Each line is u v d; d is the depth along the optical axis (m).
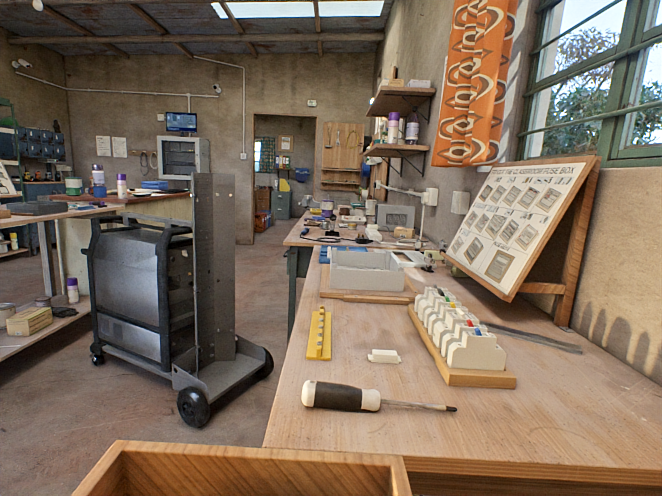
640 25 0.818
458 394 0.517
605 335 0.691
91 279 2.029
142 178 5.682
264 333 2.663
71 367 2.089
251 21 4.214
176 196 3.414
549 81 1.158
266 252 5.384
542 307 0.899
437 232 1.801
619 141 0.861
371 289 0.928
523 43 1.261
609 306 0.686
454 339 0.580
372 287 0.926
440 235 1.751
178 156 5.170
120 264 1.892
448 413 0.474
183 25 4.310
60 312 2.296
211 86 5.385
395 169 3.106
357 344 0.656
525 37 1.257
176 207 3.492
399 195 2.858
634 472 0.397
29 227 4.441
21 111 4.671
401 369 0.578
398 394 0.510
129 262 1.860
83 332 2.531
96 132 5.550
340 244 1.675
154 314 1.825
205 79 5.367
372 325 0.745
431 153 1.988
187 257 1.899
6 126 4.218
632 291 0.636
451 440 0.424
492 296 0.980
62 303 2.505
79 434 1.576
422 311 0.731
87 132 5.552
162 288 1.751
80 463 1.424
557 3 1.162
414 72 2.543
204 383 1.642
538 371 0.593
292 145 9.514
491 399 0.509
